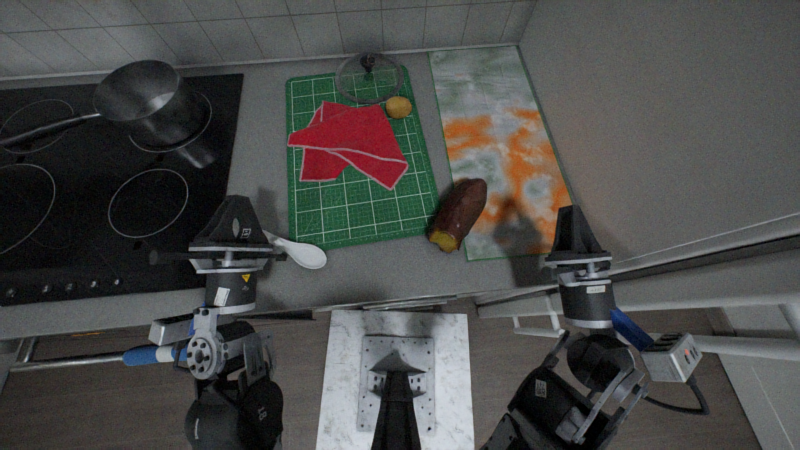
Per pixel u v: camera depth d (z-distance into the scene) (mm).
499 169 549
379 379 773
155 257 264
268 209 518
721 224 299
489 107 607
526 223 506
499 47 677
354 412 760
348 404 767
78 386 1194
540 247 490
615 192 434
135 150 560
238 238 362
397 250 489
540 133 581
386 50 664
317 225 503
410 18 599
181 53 623
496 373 1211
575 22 486
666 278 374
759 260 279
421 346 812
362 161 547
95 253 481
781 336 1059
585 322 309
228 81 629
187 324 340
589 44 459
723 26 282
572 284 308
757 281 280
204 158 553
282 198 527
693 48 310
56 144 566
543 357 1234
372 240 492
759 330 1122
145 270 470
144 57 623
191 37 592
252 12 558
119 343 1256
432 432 735
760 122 261
